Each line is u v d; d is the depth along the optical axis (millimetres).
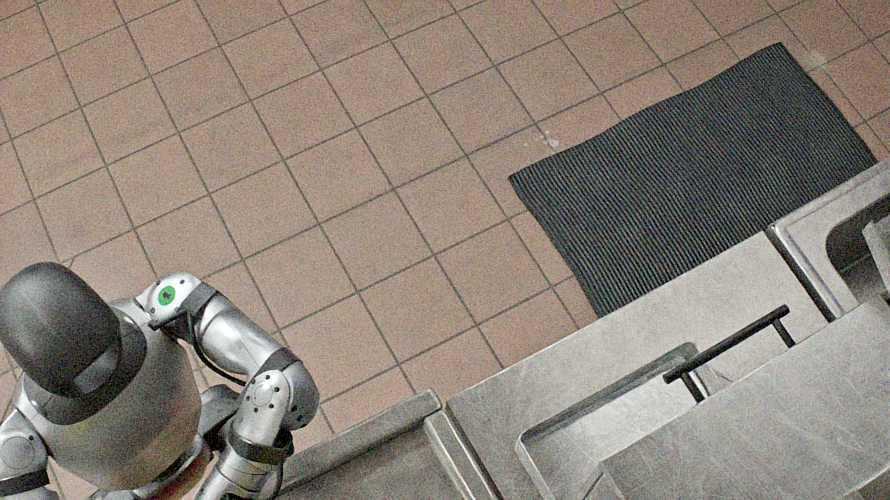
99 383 1135
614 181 2605
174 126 2676
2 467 1137
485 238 2539
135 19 2832
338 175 2614
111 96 2717
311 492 1396
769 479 1005
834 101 2732
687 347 1450
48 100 2712
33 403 1160
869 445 1019
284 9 2846
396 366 2393
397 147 2651
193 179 2606
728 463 1013
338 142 2656
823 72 2774
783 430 1028
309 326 2434
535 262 2511
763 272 1547
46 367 1021
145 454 1302
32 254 2510
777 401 1042
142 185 2598
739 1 2879
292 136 2663
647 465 1013
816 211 1583
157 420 1257
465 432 1437
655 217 2562
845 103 2730
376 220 2558
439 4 2856
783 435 1025
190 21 2828
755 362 1482
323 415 2339
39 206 2569
